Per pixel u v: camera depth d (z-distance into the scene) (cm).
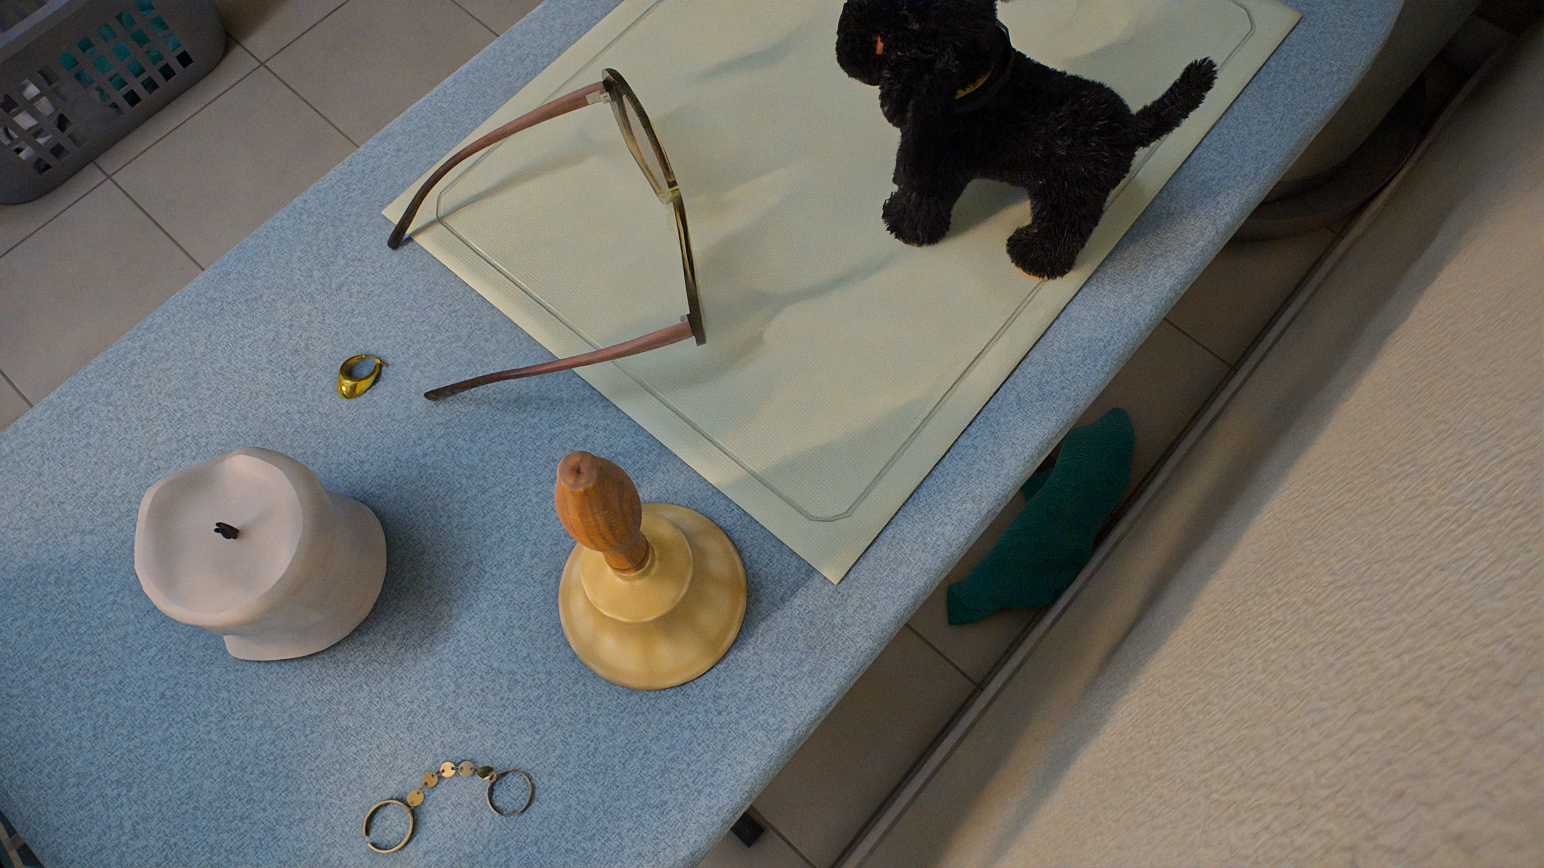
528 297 48.7
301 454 46.0
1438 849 18.0
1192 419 141.2
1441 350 46.4
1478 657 21.9
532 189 51.0
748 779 40.8
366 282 49.3
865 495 44.9
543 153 51.8
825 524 44.4
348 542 40.6
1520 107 86.9
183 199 156.0
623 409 46.5
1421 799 19.8
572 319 48.2
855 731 126.0
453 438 46.2
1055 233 45.2
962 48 37.9
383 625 43.0
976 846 59.0
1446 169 103.9
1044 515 128.1
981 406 46.4
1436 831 18.5
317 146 159.5
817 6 55.3
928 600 132.0
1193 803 31.3
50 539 44.6
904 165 39.4
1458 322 47.5
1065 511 129.9
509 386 47.1
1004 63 42.6
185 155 159.0
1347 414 55.2
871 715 126.7
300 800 40.4
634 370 47.2
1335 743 25.2
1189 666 45.1
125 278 150.8
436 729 41.4
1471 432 33.7
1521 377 33.3
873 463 45.4
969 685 127.9
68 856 39.7
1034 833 48.0
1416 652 24.9
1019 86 42.1
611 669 41.5
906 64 37.9
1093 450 132.4
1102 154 42.0
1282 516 50.9
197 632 43.0
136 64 158.0
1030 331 47.8
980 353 47.4
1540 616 20.9
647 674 41.3
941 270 49.1
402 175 51.6
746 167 51.4
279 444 46.2
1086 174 42.5
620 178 51.2
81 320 148.2
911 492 44.9
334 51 166.5
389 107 162.2
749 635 42.8
